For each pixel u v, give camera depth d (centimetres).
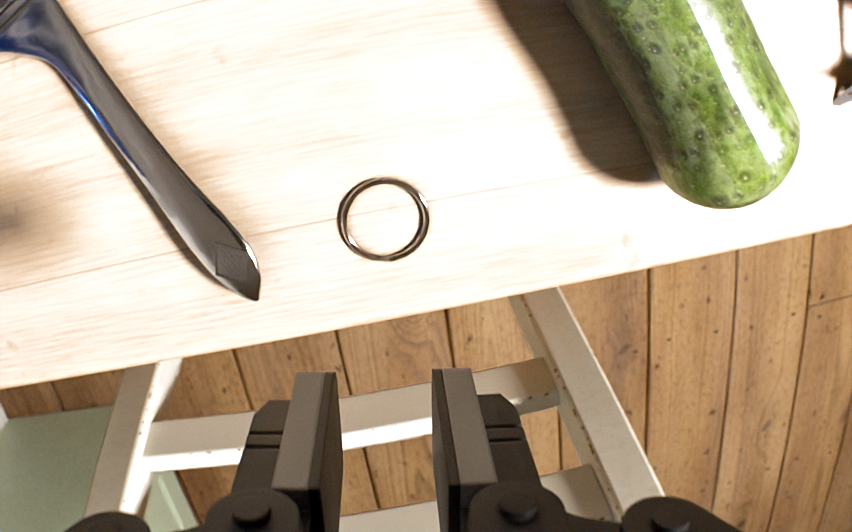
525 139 24.7
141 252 24.6
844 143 26.3
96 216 23.8
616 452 40.8
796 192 26.9
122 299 25.2
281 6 21.9
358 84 23.3
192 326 26.0
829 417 133.3
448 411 10.7
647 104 21.2
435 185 25.0
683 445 129.4
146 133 22.1
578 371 47.7
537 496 8.5
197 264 25.1
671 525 7.5
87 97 21.4
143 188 23.7
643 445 128.0
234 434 48.0
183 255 24.9
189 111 22.9
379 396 50.1
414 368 114.7
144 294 25.3
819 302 120.6
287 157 24.0
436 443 11.5
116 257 24.6
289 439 10.0
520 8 22.8
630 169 25.6
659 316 116.7
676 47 19.1
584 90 24.2
